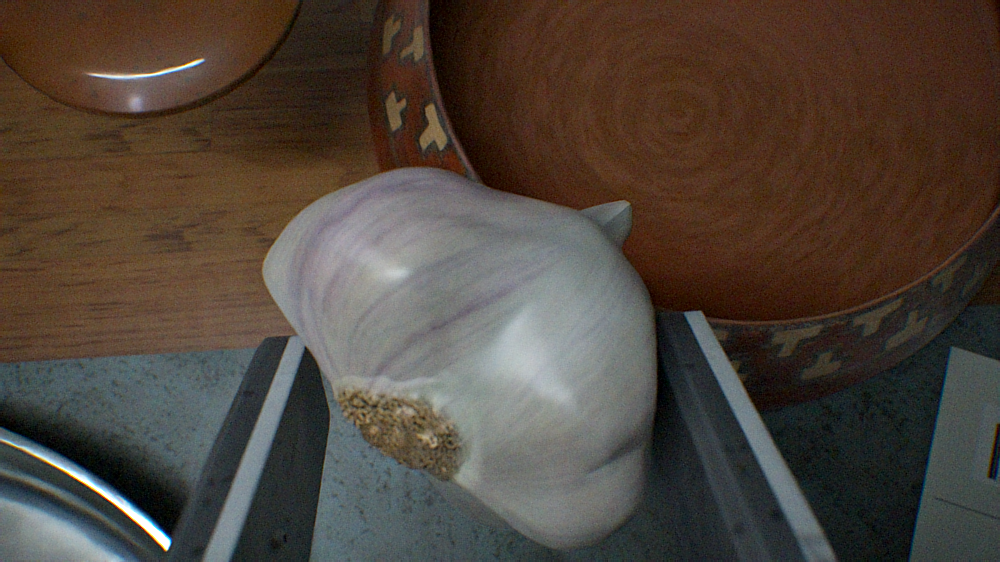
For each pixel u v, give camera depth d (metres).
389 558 0.278
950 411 0.294
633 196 0.306
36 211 0.304
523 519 0.110
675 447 0.110
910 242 0.285
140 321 0.297
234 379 0.290
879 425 0.293
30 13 0.204
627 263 0.117
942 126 0.295
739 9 0.321
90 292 0.298
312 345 0.112
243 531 0.088
